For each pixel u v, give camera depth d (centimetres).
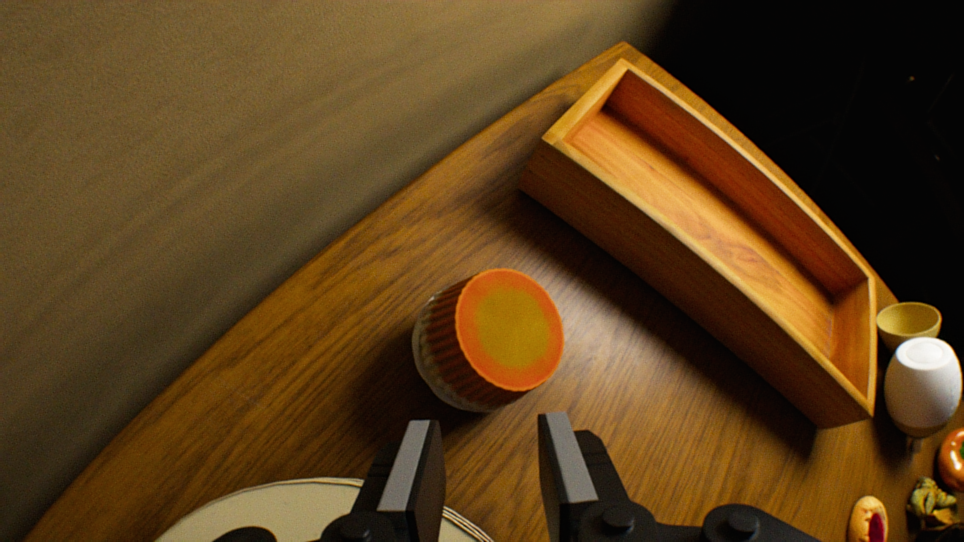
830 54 260.8
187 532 12.9
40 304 12.2
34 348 12.9
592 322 25.2
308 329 20.9
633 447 22.2
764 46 271.3
